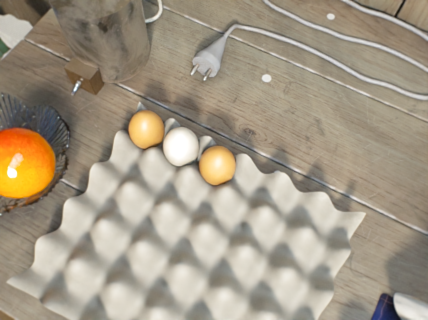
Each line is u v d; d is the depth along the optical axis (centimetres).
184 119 53.1
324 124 53.1
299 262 44.3
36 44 58.0
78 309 42.0
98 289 42.8
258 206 44.8
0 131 43.0
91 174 45.9
